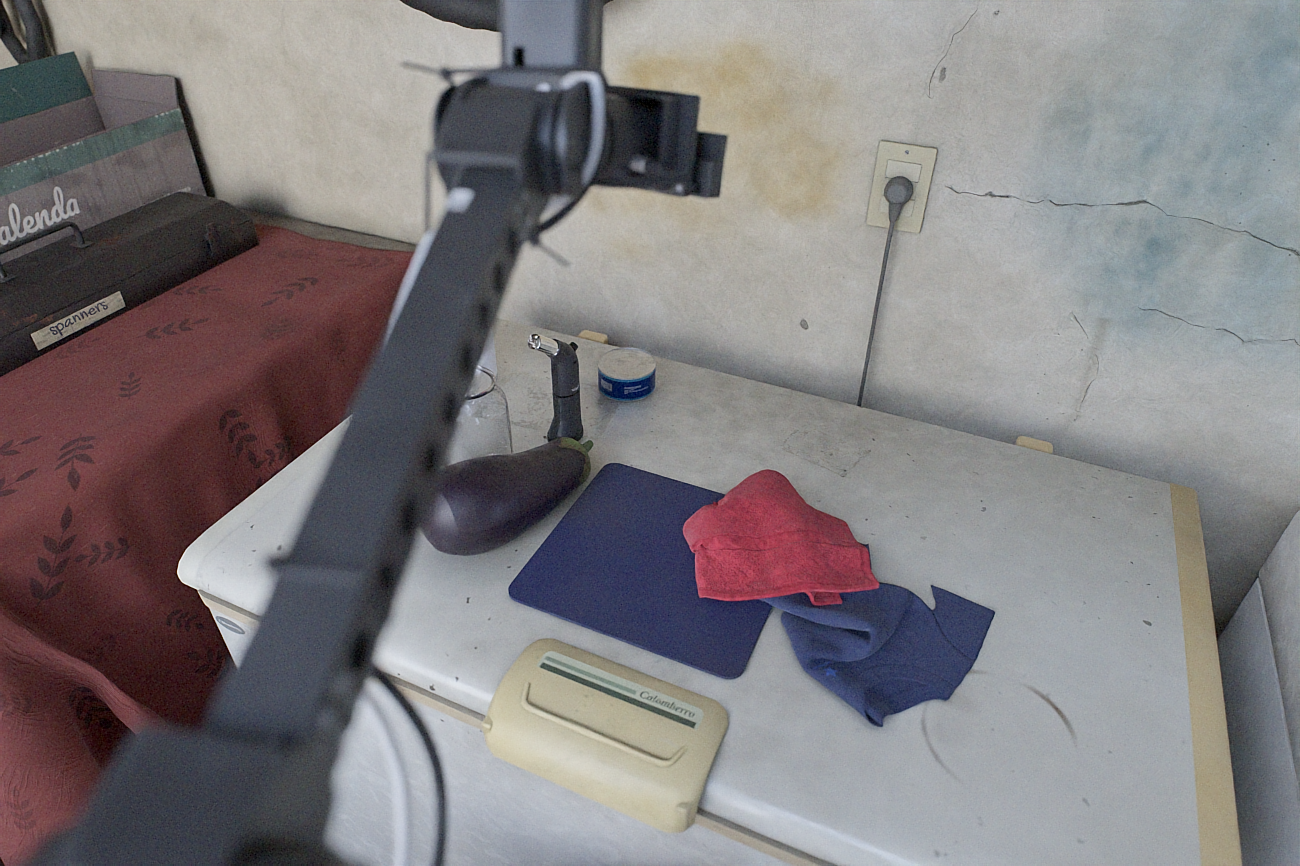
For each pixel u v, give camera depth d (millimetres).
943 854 667
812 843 692
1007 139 1021
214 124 1581
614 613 861
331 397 1340
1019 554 941
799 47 1064
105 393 1112
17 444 1019
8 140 1484
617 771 726
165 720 1173
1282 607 901
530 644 830
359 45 1344
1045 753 738
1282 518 1133
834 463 1074
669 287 1352
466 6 1099
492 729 765
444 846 403
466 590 891
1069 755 736
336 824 1216
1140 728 758
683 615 860
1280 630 890
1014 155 1028
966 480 1048
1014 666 815
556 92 439
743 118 1147
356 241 1528
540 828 914
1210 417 1100
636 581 898
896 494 1025
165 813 215
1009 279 1115
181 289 1361
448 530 867
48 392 1113
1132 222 1012
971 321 1170
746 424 1141
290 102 1471
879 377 1281
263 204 1646
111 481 997
